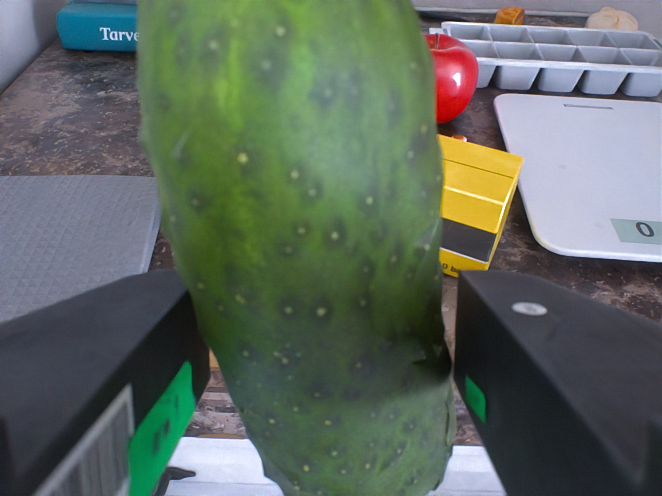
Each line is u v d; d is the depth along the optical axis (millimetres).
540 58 541
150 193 390
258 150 66
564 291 102
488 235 319
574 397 62
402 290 90
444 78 448
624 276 361
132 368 75
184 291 101
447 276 357
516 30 598
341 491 114
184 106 66
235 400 107
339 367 91
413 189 80
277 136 66
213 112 65
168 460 91
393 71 70
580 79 557
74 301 96
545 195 395
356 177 72
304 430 101
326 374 91
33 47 599
